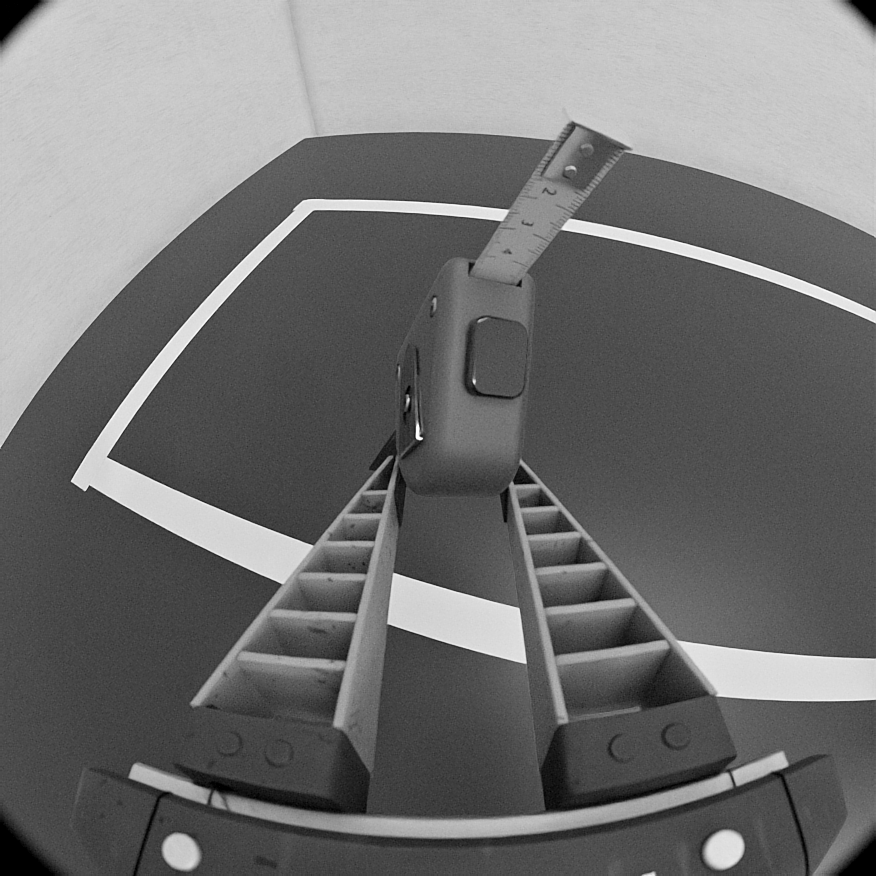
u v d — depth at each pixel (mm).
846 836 107
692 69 582
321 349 366
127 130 493
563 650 84
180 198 670
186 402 346
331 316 391
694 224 466
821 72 436
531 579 87
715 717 51
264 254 473
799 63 450
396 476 133
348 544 102
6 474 317
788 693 181
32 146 342
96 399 362
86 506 290
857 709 160
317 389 340
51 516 286
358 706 67
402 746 196
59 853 119
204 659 224
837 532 234
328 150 681
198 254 500
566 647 83
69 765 168
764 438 285
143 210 600
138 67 442
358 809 56
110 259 570
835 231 488
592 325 362
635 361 336
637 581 238
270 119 808
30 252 416
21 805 134
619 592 84
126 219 572
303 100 880
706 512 258
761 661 197
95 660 218
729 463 276
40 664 210
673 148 748
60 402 367
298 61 796
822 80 448
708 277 400
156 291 462
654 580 237
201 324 407
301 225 506
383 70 795
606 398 316
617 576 85
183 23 466
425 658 224
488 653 223
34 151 350
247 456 308
